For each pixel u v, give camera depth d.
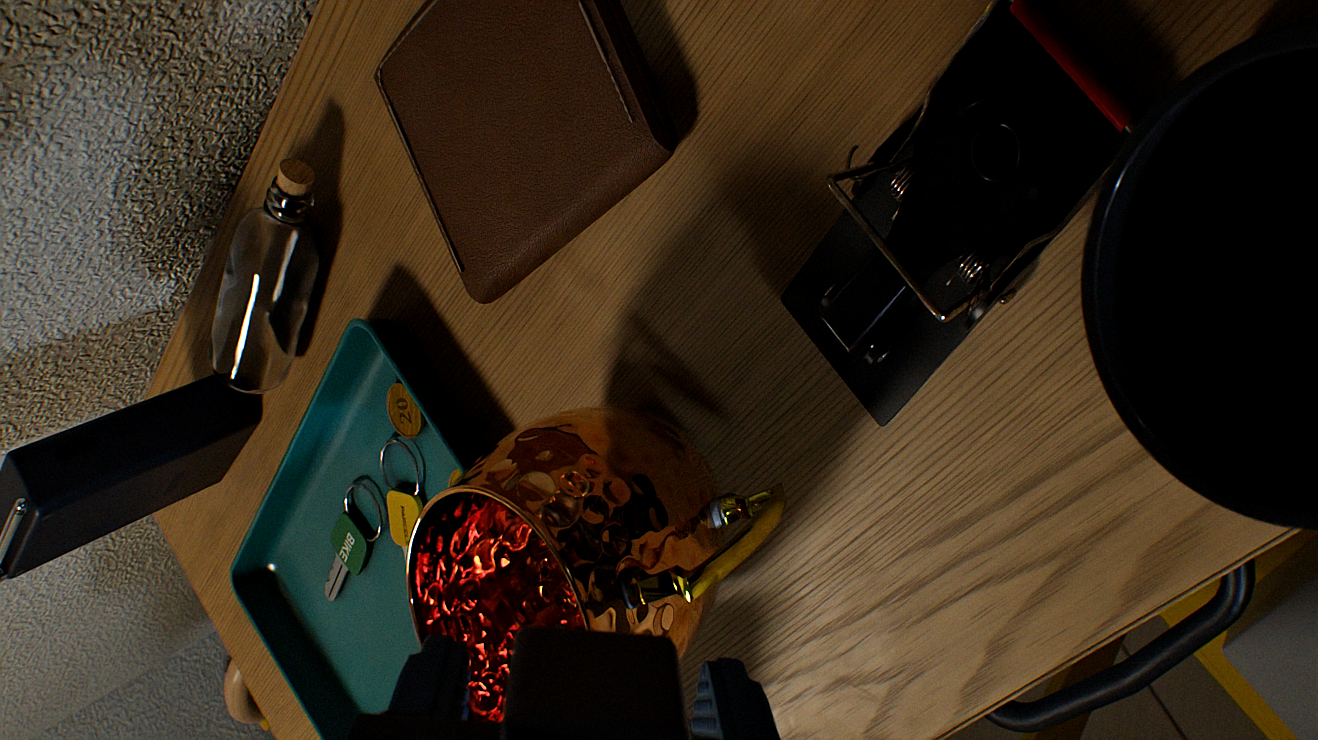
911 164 0.316
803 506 0.384
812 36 0.340
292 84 0.490
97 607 0.903
